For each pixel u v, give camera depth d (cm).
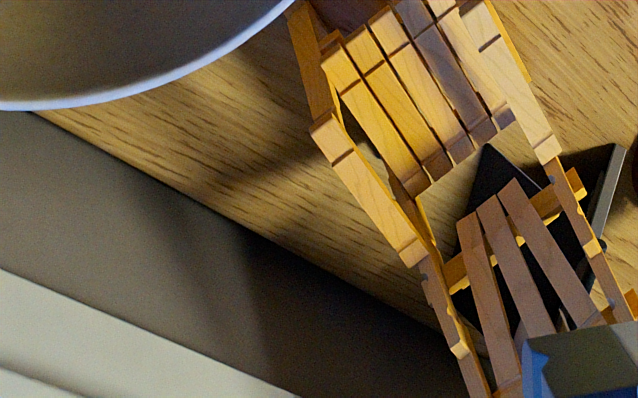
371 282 54.5
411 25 41.2
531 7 49.3
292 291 51.9
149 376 38.6
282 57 45.7
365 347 54.0
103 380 36.7
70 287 40.2
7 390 30.5
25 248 39.6
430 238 45.4
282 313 50.1
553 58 51.4
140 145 45.3
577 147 55.1
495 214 44.0
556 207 43.8
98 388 36.3
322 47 41.8
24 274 38.7
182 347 41.0
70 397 32.2
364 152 50.0
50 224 41.4
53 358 35.6
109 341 38.1
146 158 45.7
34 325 35.8
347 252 52.8
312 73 41.3
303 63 41.9
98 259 42.3
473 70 43.2
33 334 35.5
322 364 50.1
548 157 43.0
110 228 44.1
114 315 41.1
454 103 43.7
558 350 11.3
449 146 44.9
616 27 51.9
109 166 46.6
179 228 47.9
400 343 57.1
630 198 58.6
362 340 54.2
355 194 40.2
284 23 44.9
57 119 43.3
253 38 44.7
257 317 48.3
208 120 45.9
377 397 52.0
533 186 51.3
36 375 34.6
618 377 10.6
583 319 40.9
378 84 41.8
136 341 39.2
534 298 41.8
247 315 47.8
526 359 11.7
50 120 43.3
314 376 49.0
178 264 46.2
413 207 44.9
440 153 44.9
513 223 44.2
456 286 44.0
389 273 54.7
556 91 52.5
